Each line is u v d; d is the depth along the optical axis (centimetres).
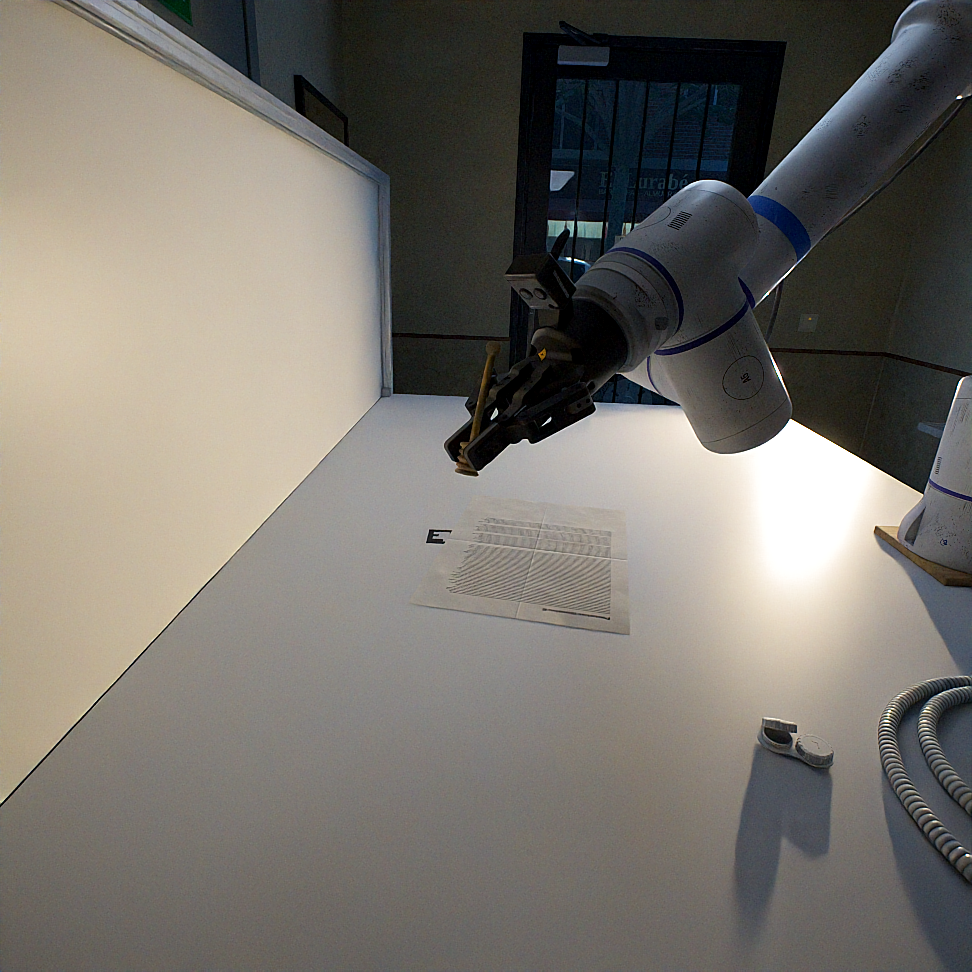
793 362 295.7
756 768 57.2
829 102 257.5
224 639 73.2
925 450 263.1
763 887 46.1
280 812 50.9
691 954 41.4
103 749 56.5
